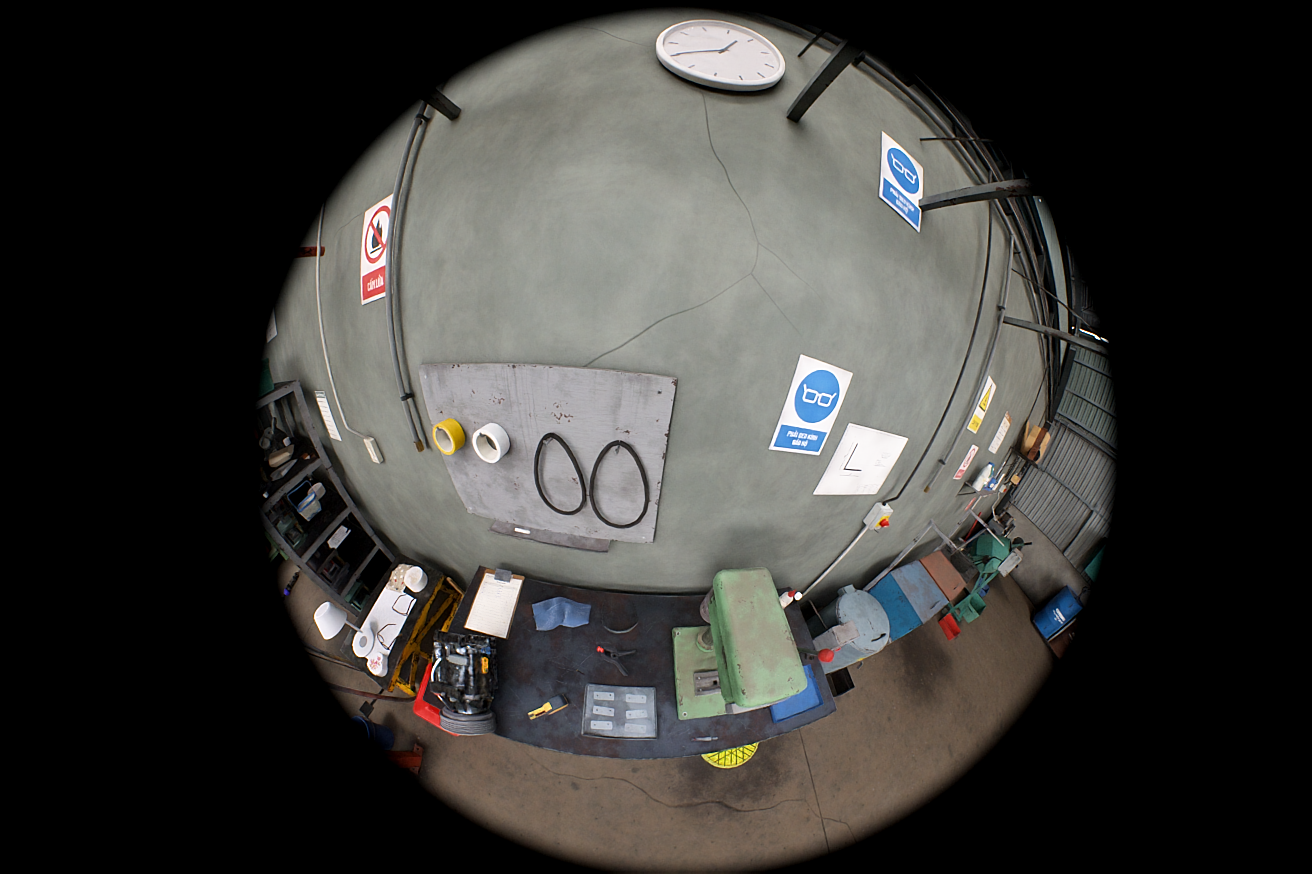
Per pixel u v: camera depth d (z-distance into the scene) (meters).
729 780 0.456
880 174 0.232
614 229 0.338
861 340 0.491
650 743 0.377
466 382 0.432
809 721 0.434
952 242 0.291
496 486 0.604
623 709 0.472
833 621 0.971
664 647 0.723
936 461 0.804
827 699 0.505
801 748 0.592
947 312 0.428
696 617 0.866
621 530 0.736
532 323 0.413
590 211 0.309
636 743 0.369
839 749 0.514
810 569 1.108
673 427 0.580
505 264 0.331
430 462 0.549
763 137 0.225
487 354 0.426
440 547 0.815
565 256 0.352
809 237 0.360
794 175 0.278
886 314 0.451
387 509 0.654
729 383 0.534
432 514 0.681
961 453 0.823
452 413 0.465
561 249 0.342
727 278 0.412
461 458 0.539
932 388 0.581
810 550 0.983
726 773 0.500
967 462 0.885
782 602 0.898
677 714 0.486
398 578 0.618
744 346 0.491
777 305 0.446
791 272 0.406
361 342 0.275
